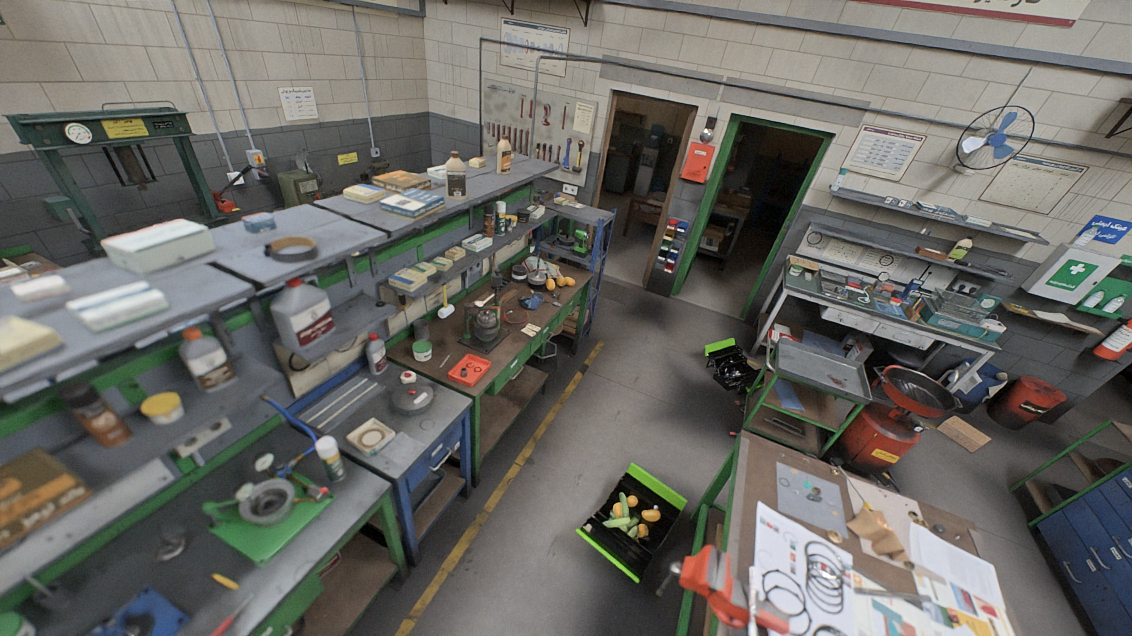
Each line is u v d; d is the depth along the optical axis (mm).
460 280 2675
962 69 3077
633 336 4295
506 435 3020
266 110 3476
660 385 3718
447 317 2615
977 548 1813
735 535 1703
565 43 4095
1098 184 3089
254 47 3241
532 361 3701
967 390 3853
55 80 2412
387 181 2081
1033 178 3212
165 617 1200
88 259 2810
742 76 3647
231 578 1309
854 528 1785
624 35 3858
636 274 5496
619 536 2408
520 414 3204
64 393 1025
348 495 1583
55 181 2362
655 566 2398
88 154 2636
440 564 2245
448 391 2097
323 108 3912
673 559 2446
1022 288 3593
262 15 3214
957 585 1660
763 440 2166
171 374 1347
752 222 7647
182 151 2837
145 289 1132
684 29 3647
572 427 3170
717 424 3415
